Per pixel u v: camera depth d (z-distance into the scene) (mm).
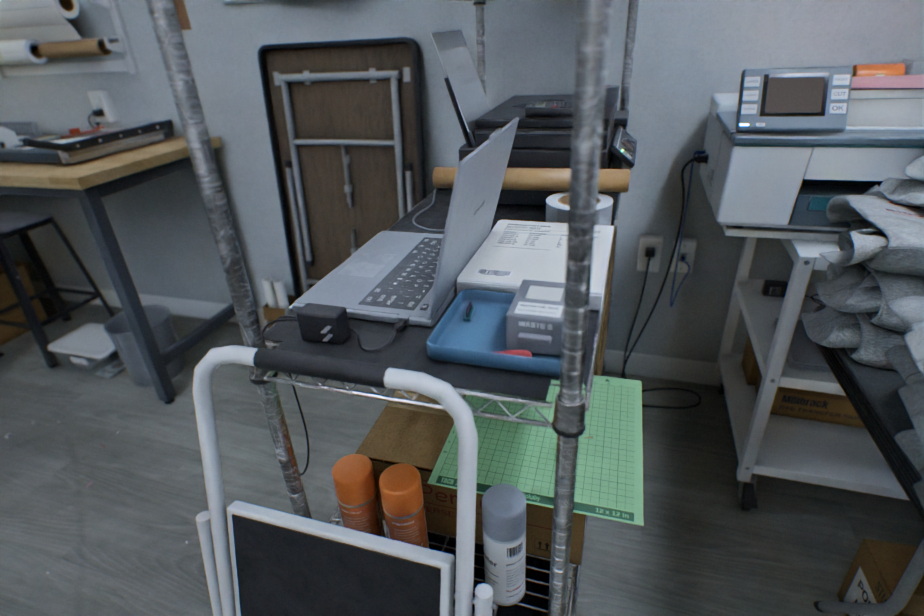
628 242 1831
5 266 2161
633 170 1714
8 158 1826
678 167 1669
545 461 875
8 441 1910
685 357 1969
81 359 2210
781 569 1320
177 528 1530
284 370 651
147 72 2102
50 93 2303
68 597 1356
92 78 2197
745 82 1083
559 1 1555
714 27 1471
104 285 2802
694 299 1854
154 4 506
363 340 714
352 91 1846
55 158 1758
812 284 1668
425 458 897
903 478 670
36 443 1893
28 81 2309
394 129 1825
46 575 1416
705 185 1442
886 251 748
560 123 1070
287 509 1569
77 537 1521
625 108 1489
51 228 2717
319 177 2016
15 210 2737
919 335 630
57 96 2299
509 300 766
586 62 417
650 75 1573
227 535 782
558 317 629
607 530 1446
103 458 1805
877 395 764
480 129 1126
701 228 1734
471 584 657
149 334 1923
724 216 1203
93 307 2850
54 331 2633
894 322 778
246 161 2157
